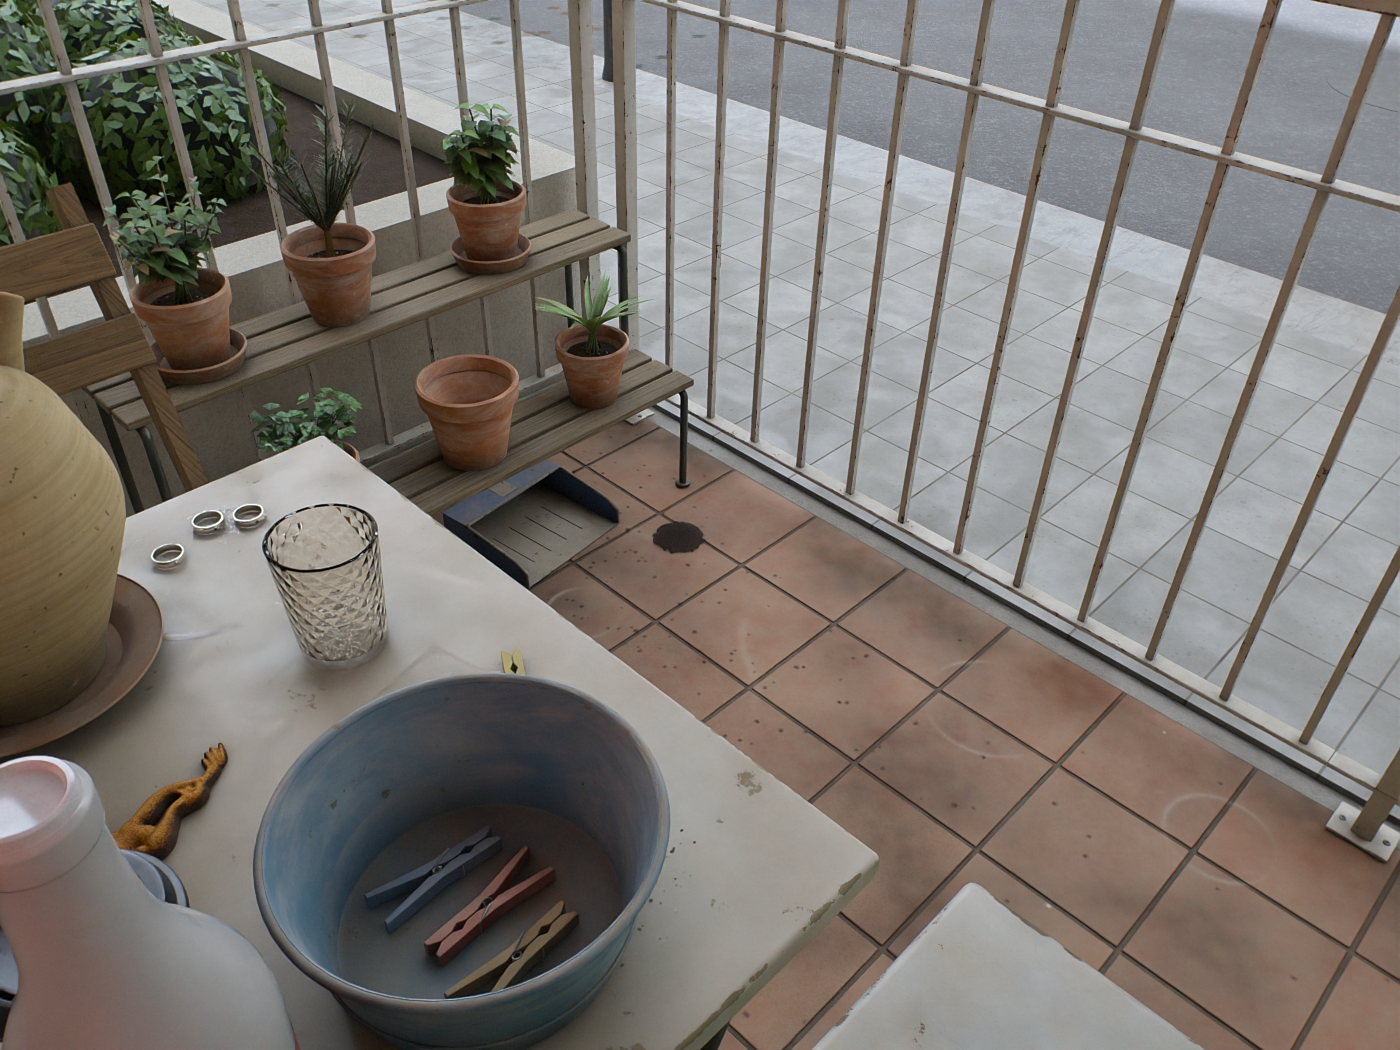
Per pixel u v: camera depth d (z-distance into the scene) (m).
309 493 0.865
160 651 0.727
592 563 1.927
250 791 0.640
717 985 0.554
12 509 0.575
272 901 0.491
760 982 0.565
